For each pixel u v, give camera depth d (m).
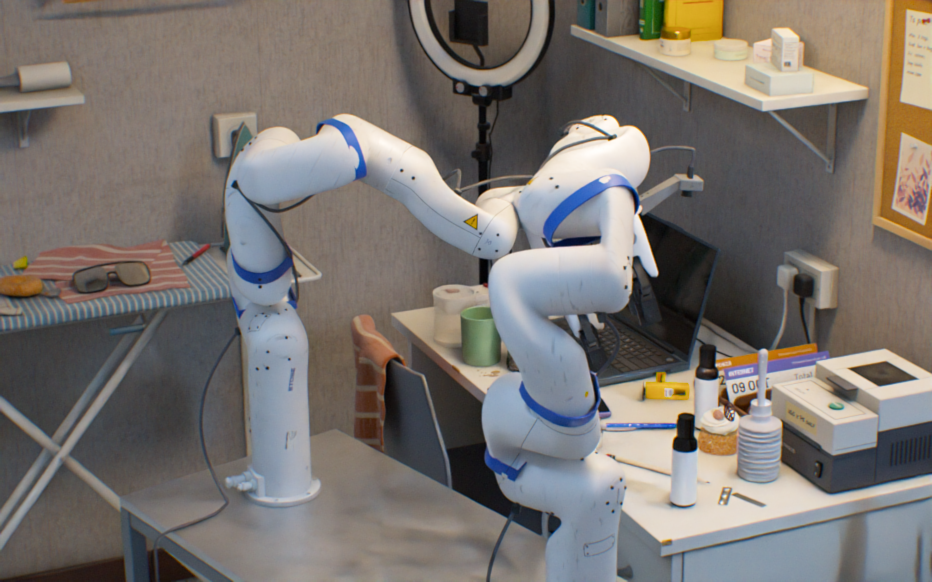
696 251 3.444
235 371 4.191
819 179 3.323
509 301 2.310
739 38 3.505
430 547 2.895
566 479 2.435
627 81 3.937
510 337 2.311
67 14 3.809
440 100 4.204
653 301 2.771
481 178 4.028
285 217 4.133
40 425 4.041
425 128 4.209
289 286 2.964
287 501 3.031
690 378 3.399
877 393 2.936
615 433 3.167
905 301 3.135
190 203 4.034
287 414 3.001
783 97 3.087
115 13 3.849
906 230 3.078
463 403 3.835
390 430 3.488
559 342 2.322
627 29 3.568
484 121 3.991
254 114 4.007
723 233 3.657
